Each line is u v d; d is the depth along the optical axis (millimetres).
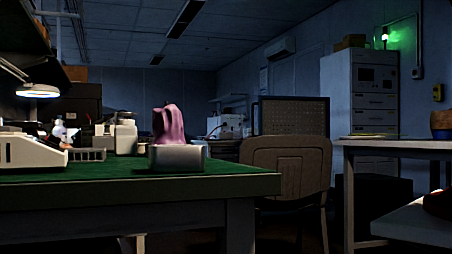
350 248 2072
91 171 499
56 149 497
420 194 4517
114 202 417
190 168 463
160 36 8110
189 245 2722
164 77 12035
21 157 468
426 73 4423
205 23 7198
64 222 424
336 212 3587
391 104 4783
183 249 2627
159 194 433
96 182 411
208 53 9820
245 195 465
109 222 439
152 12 6535
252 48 9295
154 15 6698
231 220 481
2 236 405
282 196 1766
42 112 2943
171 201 437
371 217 3018
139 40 8434
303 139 1733
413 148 1629
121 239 2894
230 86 11208
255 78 9370
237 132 5011
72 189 404
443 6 4193
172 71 12112
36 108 2824
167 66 11605
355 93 4615
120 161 695
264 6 6275
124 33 7852
